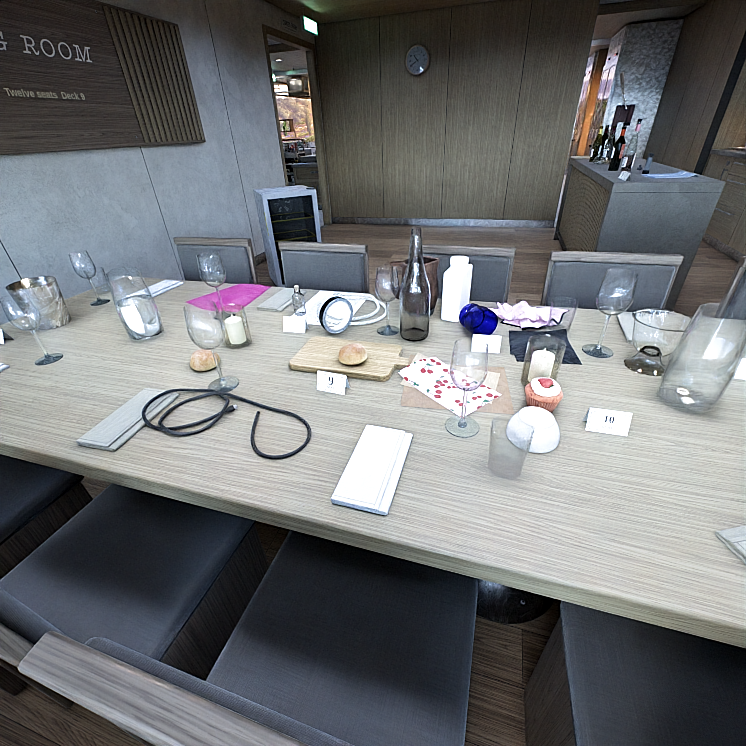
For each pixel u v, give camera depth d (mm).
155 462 746
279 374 1000
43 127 2245
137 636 734
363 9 4466
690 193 2423
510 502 632
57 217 2396
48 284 1256
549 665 812
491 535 583
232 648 710
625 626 713
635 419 793
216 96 3539
